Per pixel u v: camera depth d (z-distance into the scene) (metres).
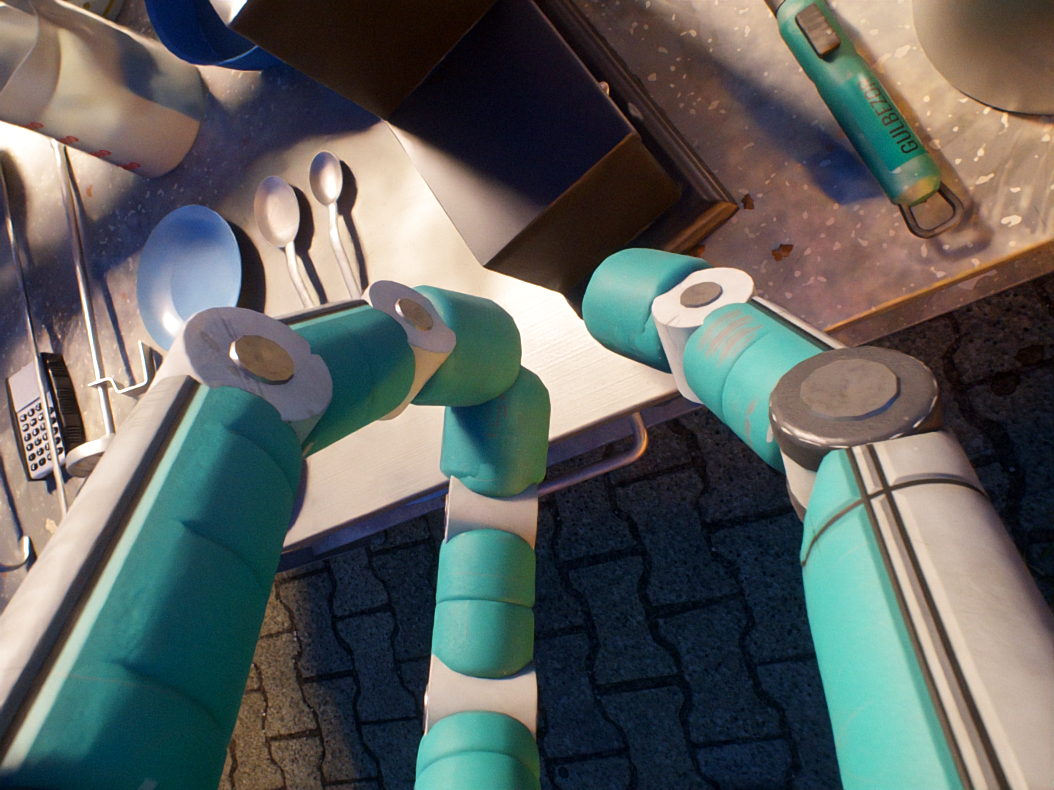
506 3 0.309
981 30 0.284
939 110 0.335
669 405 0.968
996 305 0.983
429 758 0.104
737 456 1.136
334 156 0.488
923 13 0.320
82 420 0.624
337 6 0.271
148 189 0.590
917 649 0.054
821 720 1.074
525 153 0.304
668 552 1.184
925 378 0.075
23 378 0.638
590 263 0.381
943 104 0.334
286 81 0.522
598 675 1.235
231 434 0.065
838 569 0.064
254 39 0.263
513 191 0.307
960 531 0.061
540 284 0.368
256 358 0.075
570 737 1.256
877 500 0.065
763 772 1.110
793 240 0.363
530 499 0.125
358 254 0.489
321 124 0.506
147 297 0.569
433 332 0.106
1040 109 0.310
